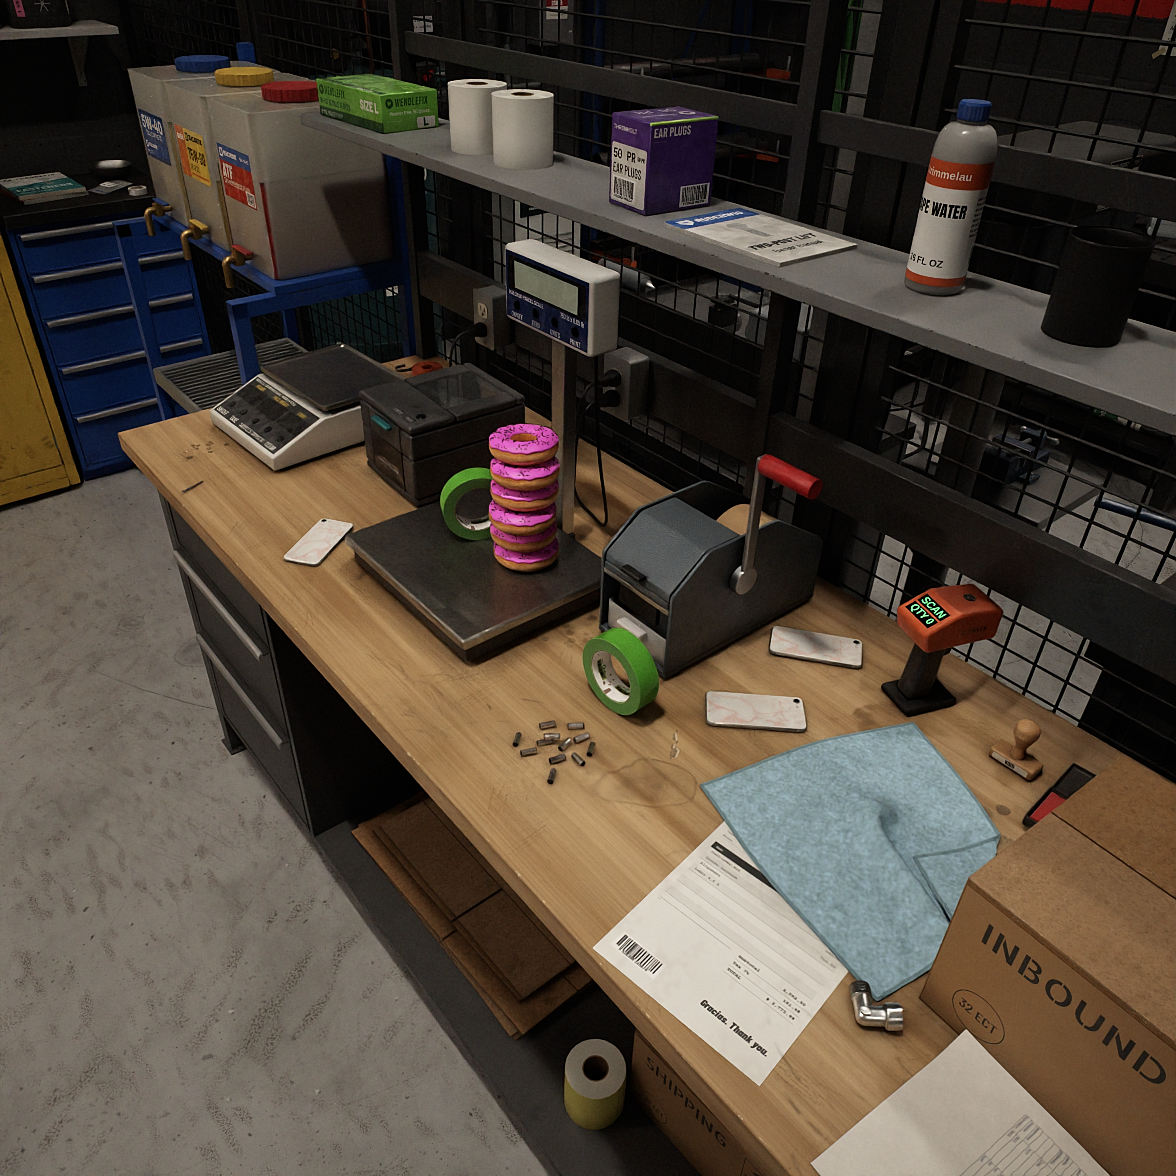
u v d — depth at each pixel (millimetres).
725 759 1255
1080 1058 829
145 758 2447
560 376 1465
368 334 3763
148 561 3171
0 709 2580
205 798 2344
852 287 1099
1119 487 3748
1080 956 804
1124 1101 805
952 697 1347
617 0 4552
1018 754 1238
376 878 1988
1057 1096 867
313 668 1846
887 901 1076
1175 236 3388
